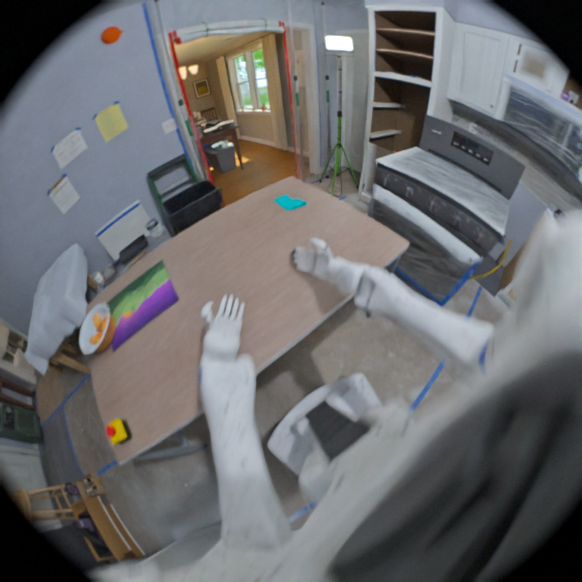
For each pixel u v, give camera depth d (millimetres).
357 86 1659
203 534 573
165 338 665
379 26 600
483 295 1451
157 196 1389
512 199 1149
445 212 828
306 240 872
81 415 1038
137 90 738
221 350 381
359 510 69
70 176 790
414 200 937
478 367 257
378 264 776
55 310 741
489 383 71
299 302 709
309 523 74
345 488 105
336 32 1053
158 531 583
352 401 829
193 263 855
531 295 112
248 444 270
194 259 868
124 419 495
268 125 3224
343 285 544
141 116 938
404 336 1346
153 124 1062
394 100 1377
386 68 1019
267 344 636
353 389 858
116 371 594
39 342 662
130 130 959
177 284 797
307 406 883
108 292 818
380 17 511
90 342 615
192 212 1256
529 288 111
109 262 1531
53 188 707
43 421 858
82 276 1085
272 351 622
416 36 523
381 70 1023
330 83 1680
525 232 1183
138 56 490
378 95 1244
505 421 51
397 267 1353
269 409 1162
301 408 879
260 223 961
